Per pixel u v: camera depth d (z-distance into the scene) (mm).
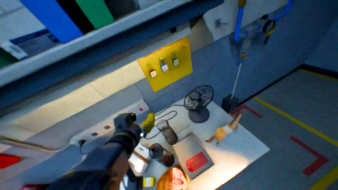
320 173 956
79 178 93
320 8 977
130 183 184
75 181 90
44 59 224
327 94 1382
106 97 606
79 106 571
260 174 1063
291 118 1315
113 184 97
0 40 334
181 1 266
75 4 304
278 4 732
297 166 1027
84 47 241
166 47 572
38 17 190
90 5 208
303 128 1214
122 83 596
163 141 680
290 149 1124
